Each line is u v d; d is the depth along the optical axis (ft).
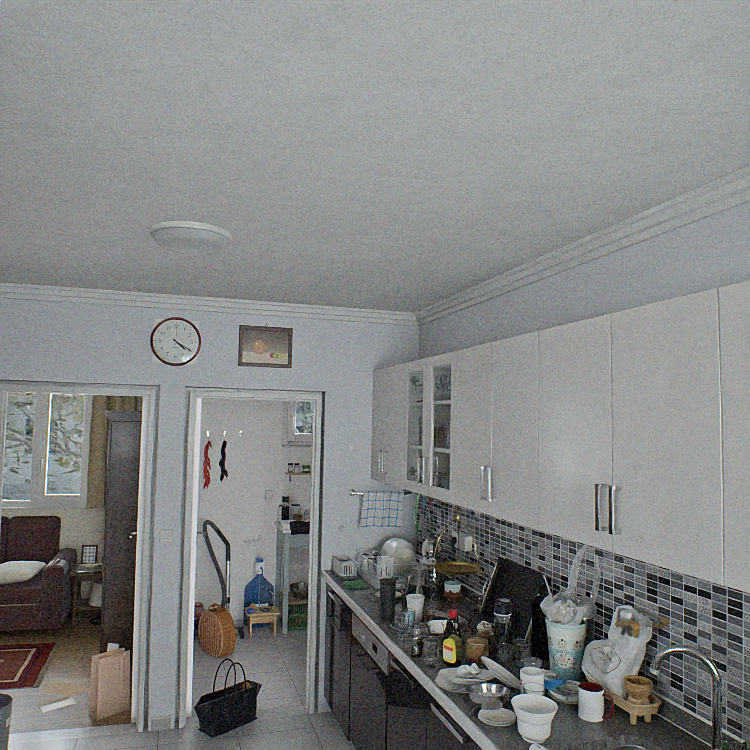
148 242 8.620
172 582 12.048
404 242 8.424
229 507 18.813
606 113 4.782
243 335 12.807
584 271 8.317
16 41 3.943
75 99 4.702
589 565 7.927
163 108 4.845
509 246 8.500
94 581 18.077
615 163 5.703
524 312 9.749
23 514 19.101
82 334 11.892
